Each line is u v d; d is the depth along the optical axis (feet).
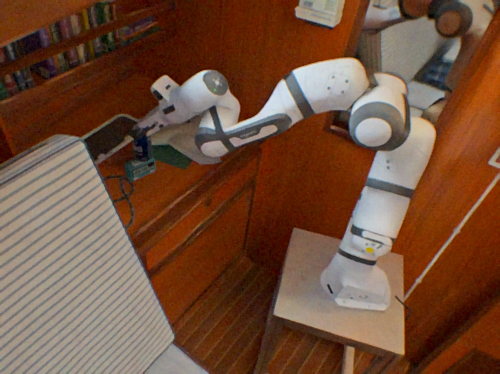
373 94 2.713
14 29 2.752
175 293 5.349
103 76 5.762
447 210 4.254
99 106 5.614
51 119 5.236
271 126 3.031
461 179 3.971
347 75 2.699
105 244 3.071
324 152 4.848
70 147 2.736
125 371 3.493
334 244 4.708
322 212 5.436
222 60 5.045
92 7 4.244
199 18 4.901
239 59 4.868
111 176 4.542
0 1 2.439
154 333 3.679
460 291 4.733
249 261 7.239
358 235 3.284
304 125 4.810
